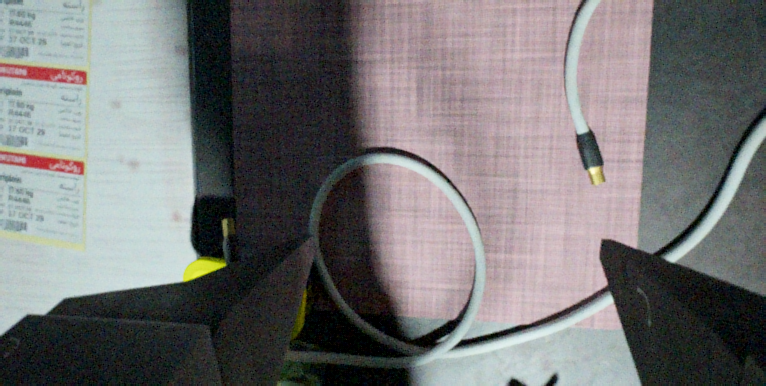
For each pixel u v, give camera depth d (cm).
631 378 34.2
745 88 30.9
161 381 6.7
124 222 40.4
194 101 38.1
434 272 35.9
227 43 37.0
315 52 35.7
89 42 39.1
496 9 33.0
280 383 37.2
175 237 39.7
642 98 31.9
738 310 7.7
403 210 35.8
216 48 37.2
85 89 39.6
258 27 36.2
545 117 33.2
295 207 37.3
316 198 36.1
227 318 8.5
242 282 9.9
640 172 32.5
